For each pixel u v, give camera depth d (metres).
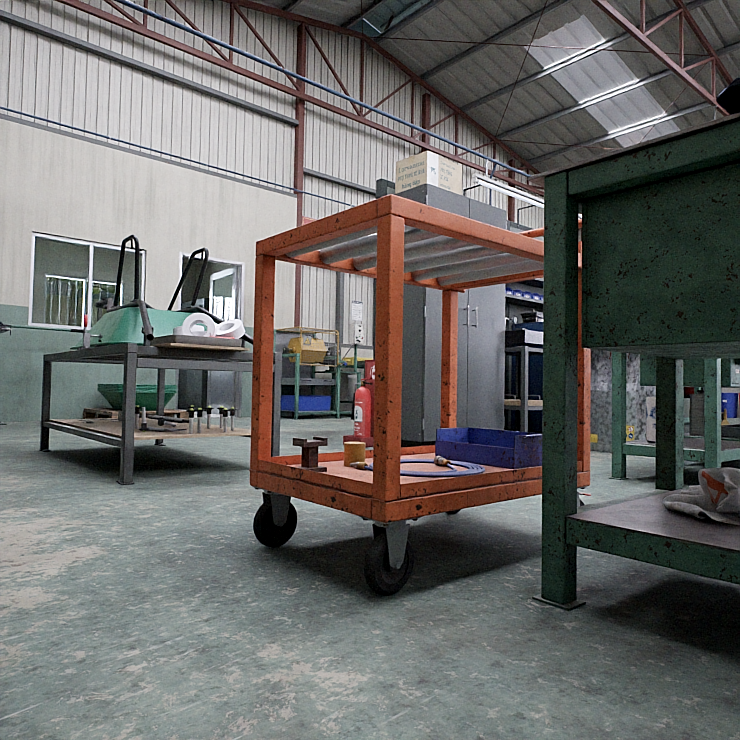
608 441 3.989
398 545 1.156
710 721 0.732
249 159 7.943
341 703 0.758
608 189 1.096
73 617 1.020
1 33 6.075
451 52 9.256
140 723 0.705
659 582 1.268
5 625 0.982
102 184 6.603
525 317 5.237
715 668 0.874
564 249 1.133
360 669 0.851
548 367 1.149
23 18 6.117
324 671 0.843
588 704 0.767
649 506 1.225
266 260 1.497
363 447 1.563
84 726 0.697
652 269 1.057
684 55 8.569
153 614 1.040
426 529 1.709
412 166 4.093
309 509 1.958
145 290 6.899
